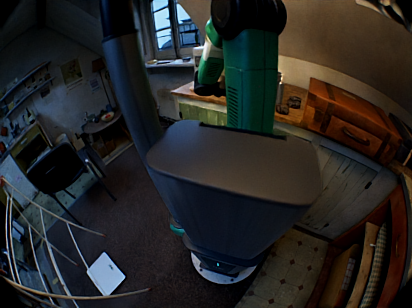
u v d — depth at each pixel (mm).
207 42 264
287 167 128
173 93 925
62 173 745
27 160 1221
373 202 448
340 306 296
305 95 806
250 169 131
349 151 474
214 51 282
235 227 164
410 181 183
